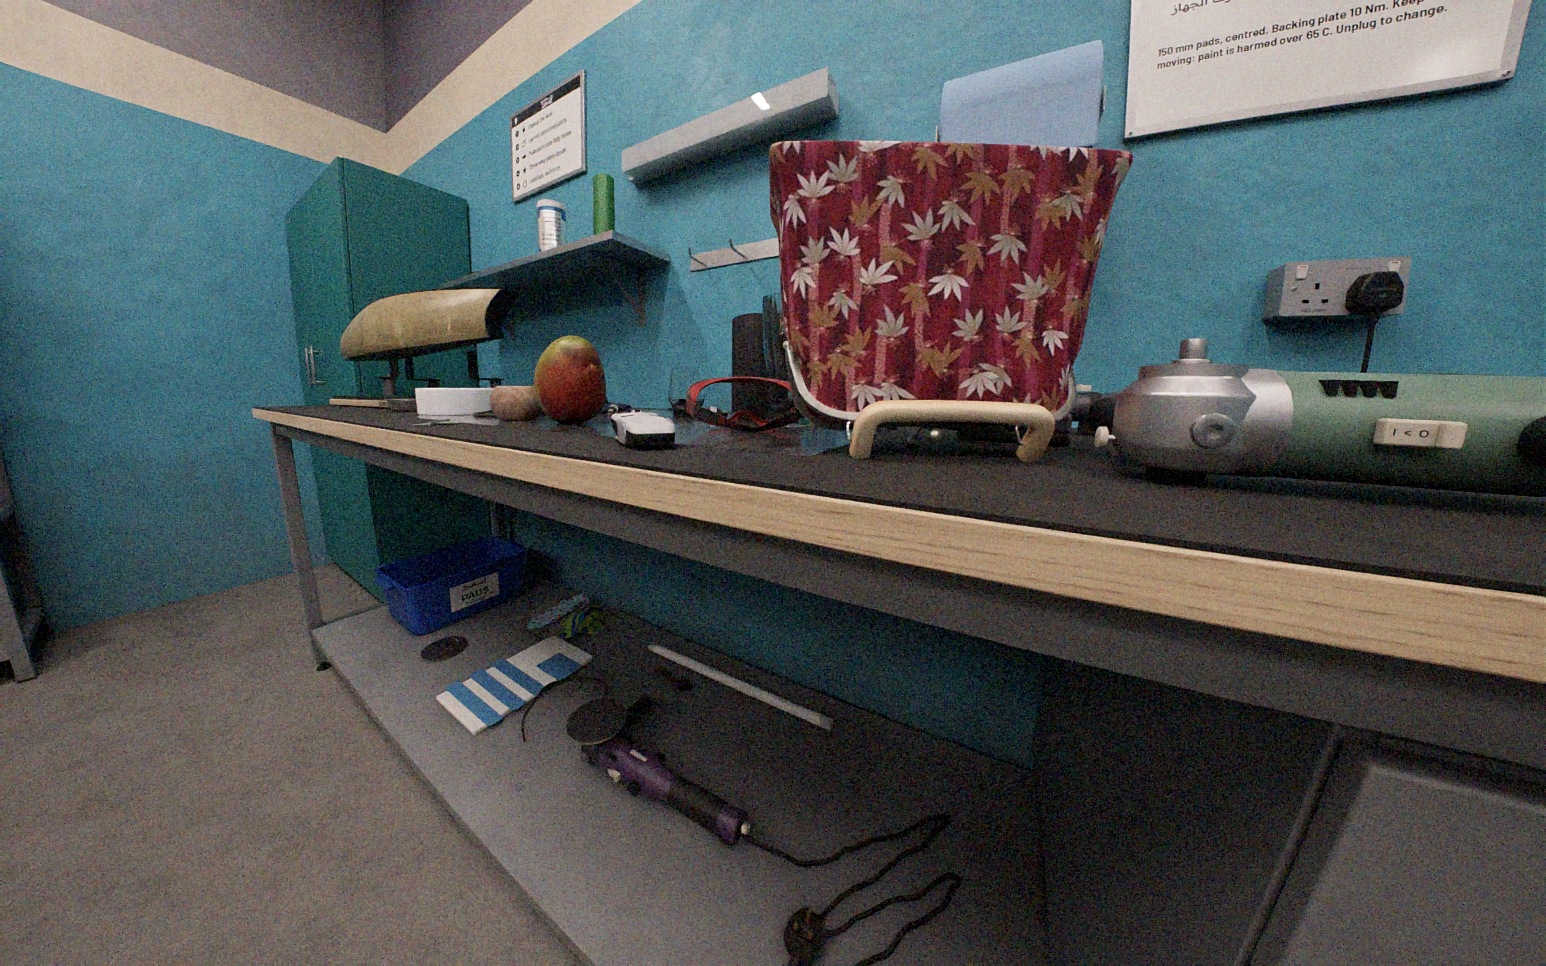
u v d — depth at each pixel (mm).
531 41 1394
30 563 1254
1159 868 267
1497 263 455
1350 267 509
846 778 810
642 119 1177
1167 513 176
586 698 1019
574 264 1207
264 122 1695
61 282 1281
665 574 1362
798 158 308
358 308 1436
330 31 1833
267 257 1773
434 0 1714
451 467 520
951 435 533
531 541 1776
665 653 1184
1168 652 175
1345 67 497
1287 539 140
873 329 324
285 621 1533
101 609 1422
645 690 1055
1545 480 157
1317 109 522
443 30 1695
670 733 918
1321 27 503
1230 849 201
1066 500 198
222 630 1439
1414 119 477
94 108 1285
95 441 1390
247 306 1736
